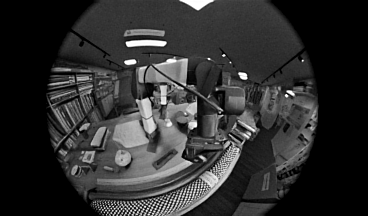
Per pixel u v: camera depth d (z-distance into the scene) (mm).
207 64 91
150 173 178
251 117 324
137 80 175
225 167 145
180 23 485
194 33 793
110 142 231
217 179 105
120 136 335
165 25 511
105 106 1376
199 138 135
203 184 97
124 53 1118
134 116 638
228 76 3412
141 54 1783
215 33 616
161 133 485
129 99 1460
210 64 95
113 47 483
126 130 419
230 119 691
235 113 112
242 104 96
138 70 164
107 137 239
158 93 1936
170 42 1269
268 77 826
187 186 103
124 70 3160
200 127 144
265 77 1065
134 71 159
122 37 379
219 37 705
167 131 514
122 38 408
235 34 376
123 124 473
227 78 3387
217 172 133
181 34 873
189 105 1011
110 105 1827
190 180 146
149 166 218
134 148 297
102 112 1207
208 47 1371
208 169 175
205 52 1826
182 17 326
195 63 103
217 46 1145
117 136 319
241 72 2696
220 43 936
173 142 417
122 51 930
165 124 571
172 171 215
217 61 2528
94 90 678
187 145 136
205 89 106
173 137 461
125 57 1463
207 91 104
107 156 121
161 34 600
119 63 1762
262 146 561
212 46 1238
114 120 477
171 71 134
